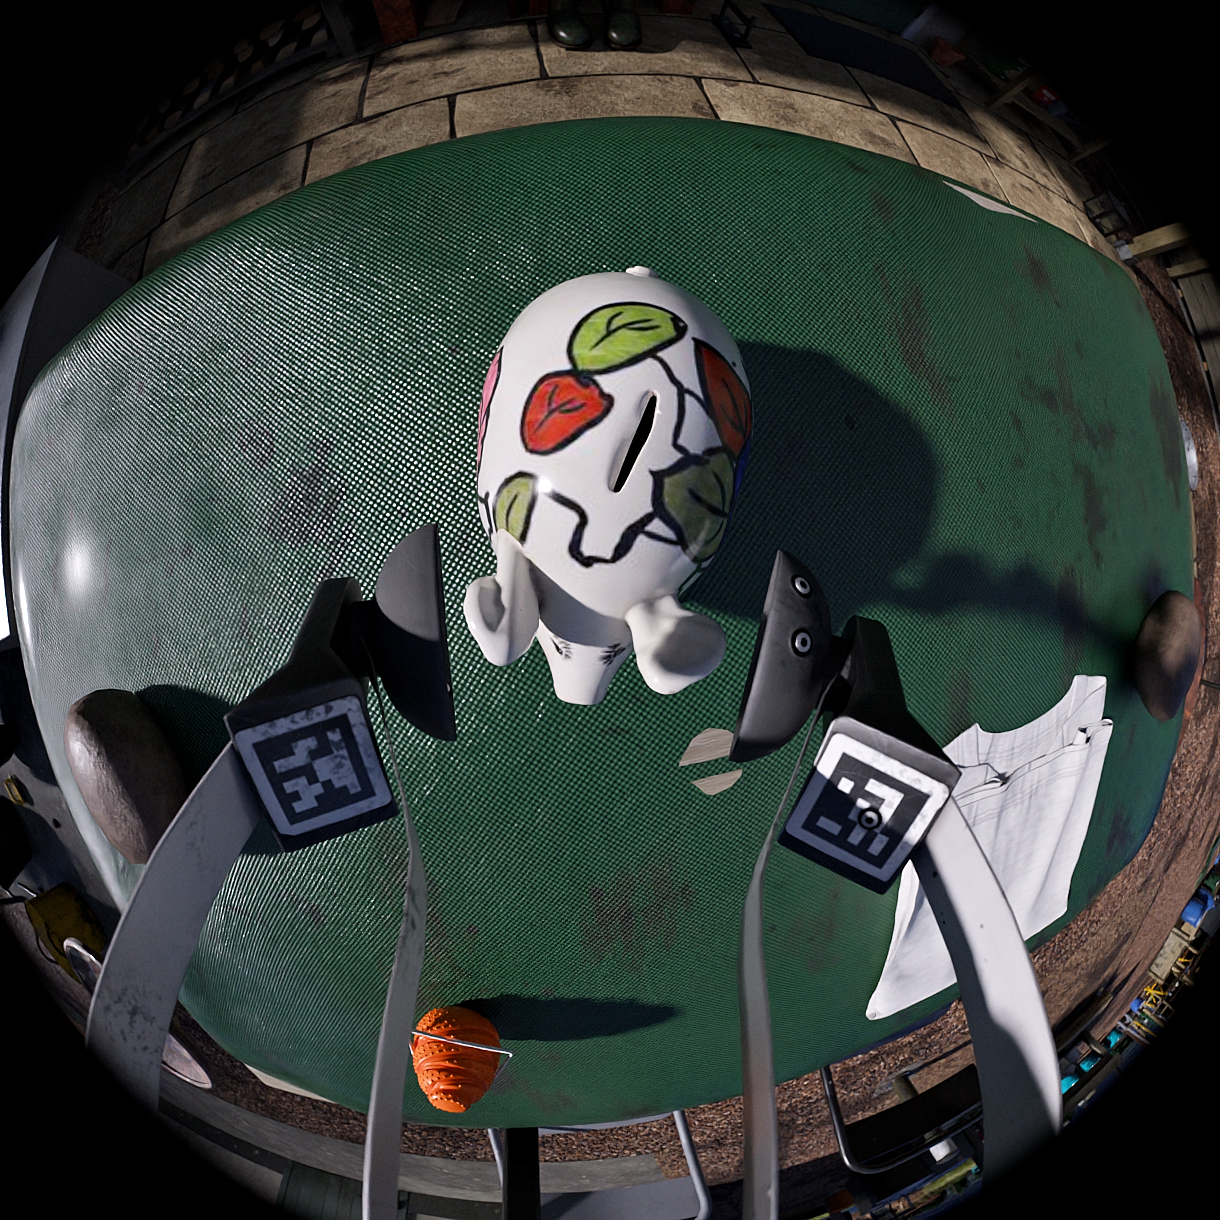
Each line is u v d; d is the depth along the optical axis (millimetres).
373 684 79
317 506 223
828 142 214
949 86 846
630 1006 279
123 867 221
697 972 279
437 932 257
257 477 217
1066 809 283
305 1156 1233
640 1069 286
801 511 247
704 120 208
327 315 208
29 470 175
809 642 75
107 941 948
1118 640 291
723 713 256
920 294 237
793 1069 299
